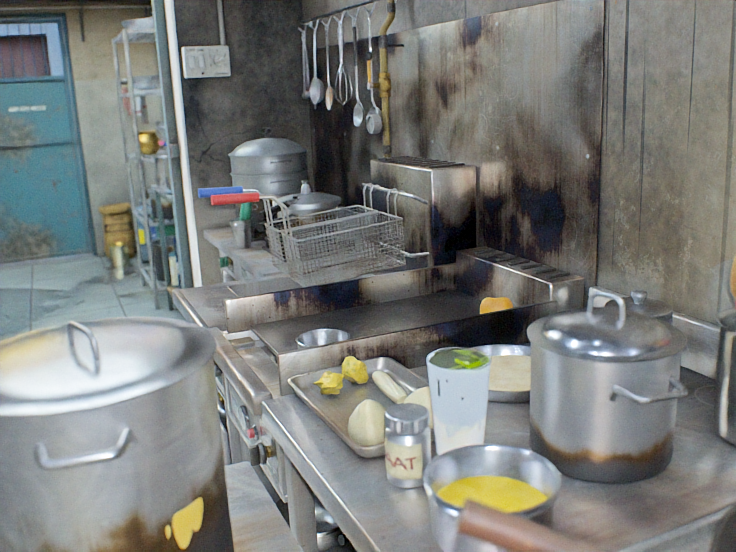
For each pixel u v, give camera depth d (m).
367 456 0.990
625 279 1.393
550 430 0.924
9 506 0.667
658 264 1.309
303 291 1.635
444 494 0.834
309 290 1.641
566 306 1.484
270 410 1.160
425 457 0.911
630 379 0.855
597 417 0.875
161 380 0.693
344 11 2.331
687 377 1.209
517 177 1.660
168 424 0.698
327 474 0.957
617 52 1.322
